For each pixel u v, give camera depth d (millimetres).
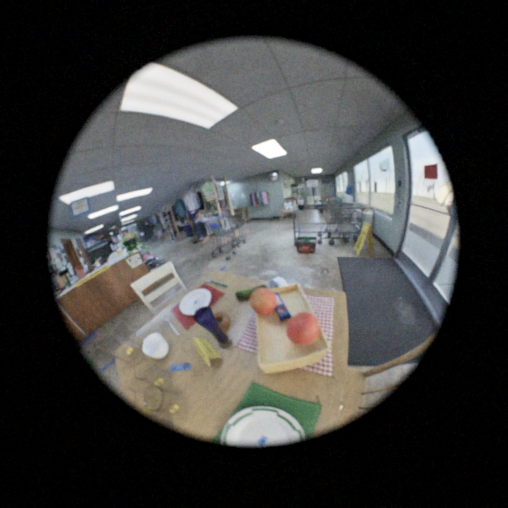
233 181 6139
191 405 117
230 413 111
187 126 962
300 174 6819
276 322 296
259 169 4415
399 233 1111
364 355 440
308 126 1338
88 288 726
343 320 320
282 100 772
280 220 5353
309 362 206
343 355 206
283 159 3339
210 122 1039
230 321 444
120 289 1265
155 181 2360
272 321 302
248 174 5060
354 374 222
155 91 300
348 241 2179
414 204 696
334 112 846
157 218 6109
